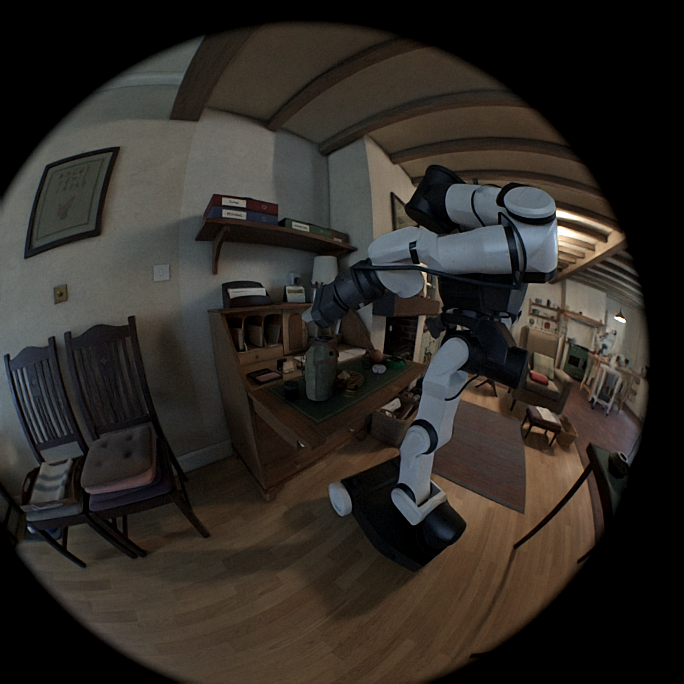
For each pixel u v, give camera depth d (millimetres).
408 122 563
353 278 328
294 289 1187
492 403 1768
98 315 615
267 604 395
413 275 300
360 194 1073
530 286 2860
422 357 2408
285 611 368
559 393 952
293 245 1154
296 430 512
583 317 1411
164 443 804
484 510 653
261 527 799
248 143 745
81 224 381
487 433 1299
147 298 774
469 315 415
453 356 458
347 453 1360
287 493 1032
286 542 721
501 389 2073
